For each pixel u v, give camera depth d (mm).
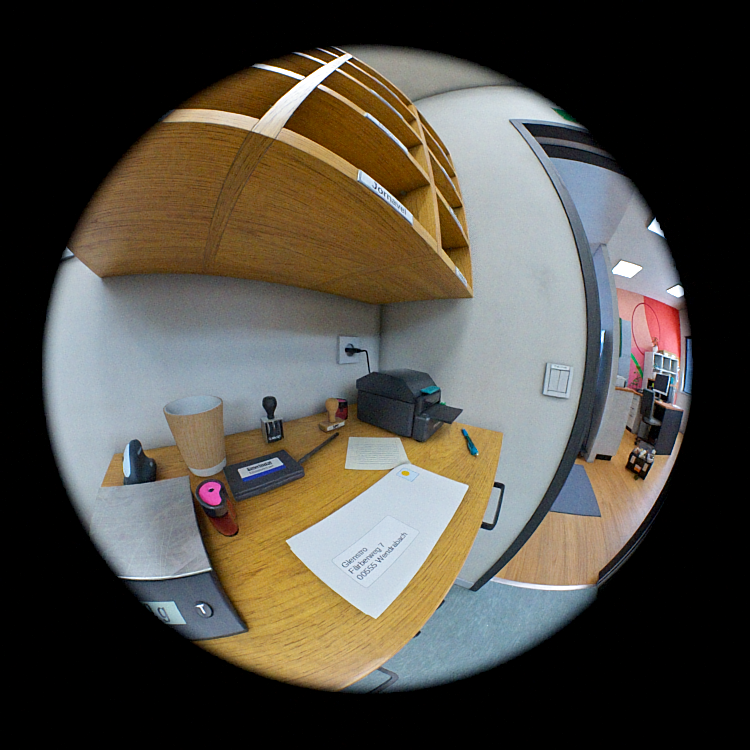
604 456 904
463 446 357
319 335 506
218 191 84
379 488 236
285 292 412
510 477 412
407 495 220
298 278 365
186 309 250
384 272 331
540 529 617
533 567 374
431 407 430
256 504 181
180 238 126
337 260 281
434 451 345
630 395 696
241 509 165
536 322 361
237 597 53
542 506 316
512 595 269
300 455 314
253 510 170
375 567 114
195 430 184
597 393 1167
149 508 74
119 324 138
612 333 858
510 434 422
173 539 62
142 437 184
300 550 126
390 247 230
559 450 318
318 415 514
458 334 513
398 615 63
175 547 56
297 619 52
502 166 285
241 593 59
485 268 432
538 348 365
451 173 354
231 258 225
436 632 210
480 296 456
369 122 97
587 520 427
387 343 683
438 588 87
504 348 429
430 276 329
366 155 161
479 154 315
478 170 347
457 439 390
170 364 239
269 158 68
